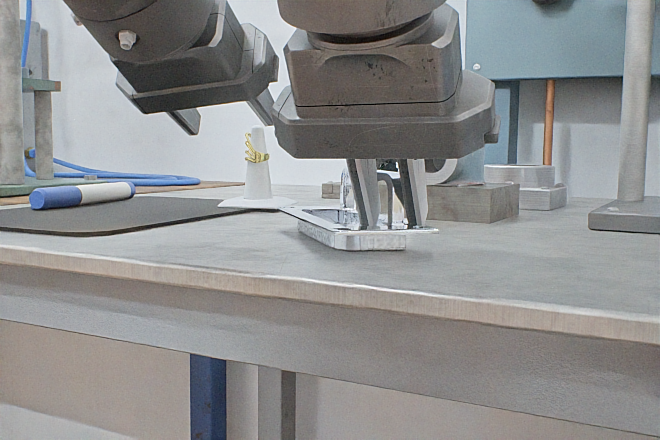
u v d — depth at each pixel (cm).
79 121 124.8
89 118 123.7
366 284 33.6
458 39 38.8
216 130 111.8
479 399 36.0
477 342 35.8
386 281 34.2
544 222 59.8
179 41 48.8
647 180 84.5
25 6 128.4
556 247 45.8
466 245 46.2
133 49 48.4
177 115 60.4
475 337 35.8
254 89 55.2
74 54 124.0
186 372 118.6
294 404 104.7
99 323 47.4
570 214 66.6
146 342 45.6
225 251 42.7
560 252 43.7
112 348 125.7
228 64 52.9
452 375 36.5
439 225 56.9
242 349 42.3
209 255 41.2
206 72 53.4
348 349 39.1
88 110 123.6
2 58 78.4
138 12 45.7
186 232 51.1
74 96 124.8
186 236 49.0
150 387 122.5
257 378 112.3
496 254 42.7
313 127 40.0
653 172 84.2
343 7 33.7
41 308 49.7
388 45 35.9
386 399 102.4
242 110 109.4
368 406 103.8
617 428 33.1
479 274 36.3
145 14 46.0
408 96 37.7
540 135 89.7
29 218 55.7
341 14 33.9
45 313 49.6
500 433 95.2
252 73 54.1
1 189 77.3
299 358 40.6
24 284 50.3
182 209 64.0
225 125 111.0
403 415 101.4
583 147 87.5
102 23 46.4
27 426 137.5
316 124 39.8
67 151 126.7
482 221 58.7
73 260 41.8
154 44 48.2
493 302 30.8
